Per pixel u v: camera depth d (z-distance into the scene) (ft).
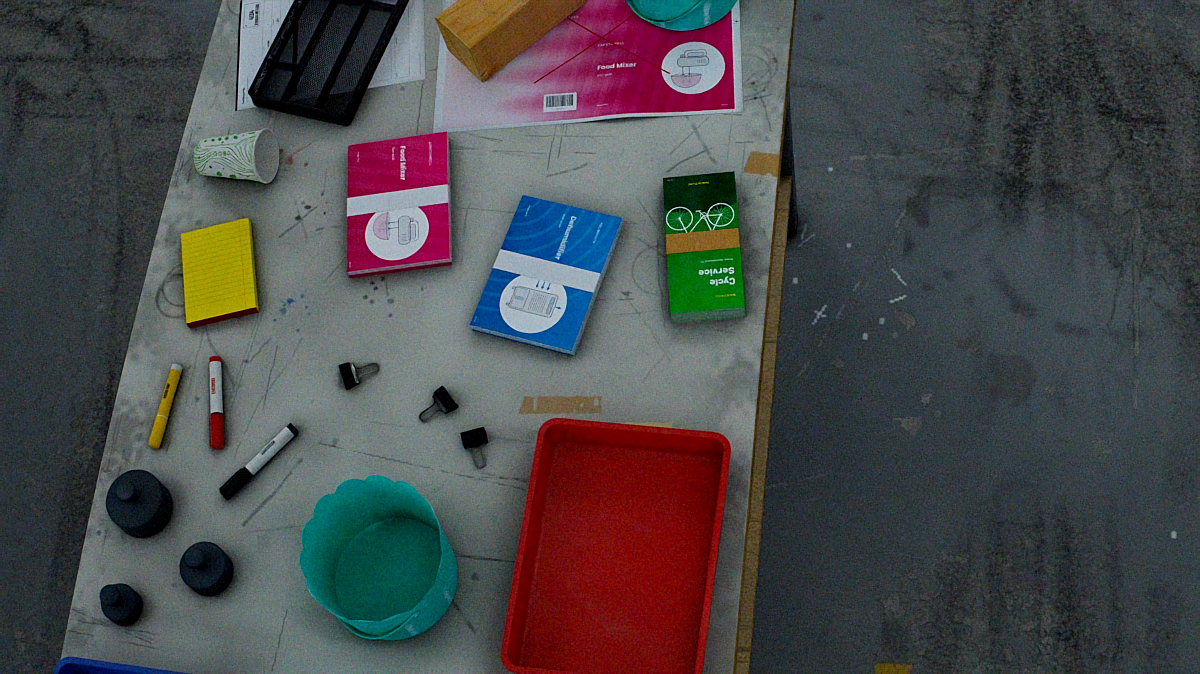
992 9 11.656
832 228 10.967
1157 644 9.764
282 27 8.251
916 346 10.604
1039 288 10.748
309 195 7.948
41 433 10.519
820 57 11.523
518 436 7.400
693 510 7.223
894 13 11.661
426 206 7.826
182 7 11.922
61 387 10.655
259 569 7.169
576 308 7.586
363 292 7.719
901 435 10.360
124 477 7.191
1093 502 10.143
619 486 7.277
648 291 7.677
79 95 11.633
